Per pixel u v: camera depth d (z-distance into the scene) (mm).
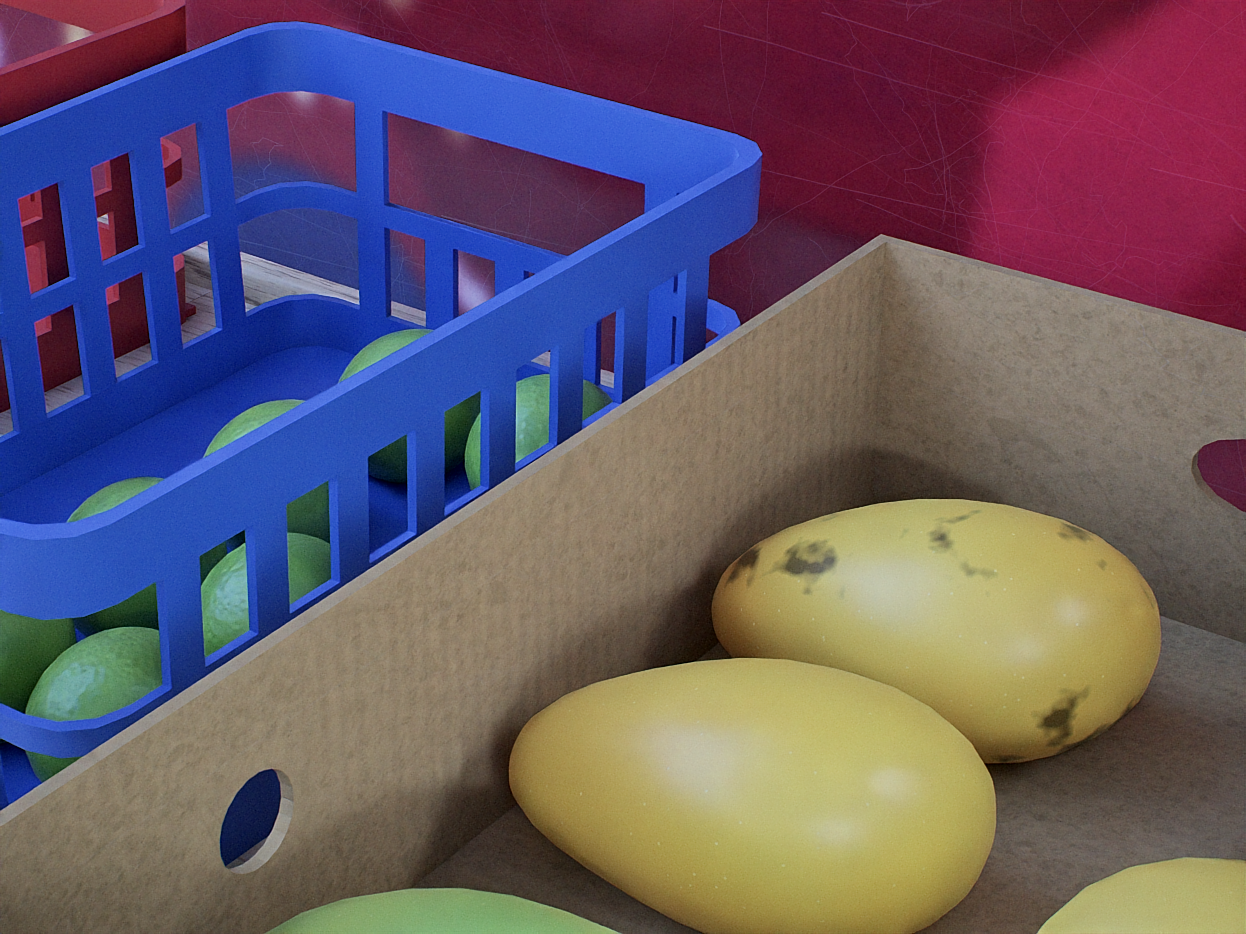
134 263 916
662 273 810
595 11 1038
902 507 756
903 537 739
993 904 707
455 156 1109
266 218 1189
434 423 742
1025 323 816
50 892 592
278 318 980
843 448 848
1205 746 769
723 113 1021
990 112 953
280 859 660
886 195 992
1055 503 835
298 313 983
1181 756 765
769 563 761
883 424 861
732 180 826
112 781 599
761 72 1003
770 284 1039
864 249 828
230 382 964
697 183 865
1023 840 731
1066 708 725
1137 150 924
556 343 775
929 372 843
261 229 1193
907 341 843
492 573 703
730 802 653
